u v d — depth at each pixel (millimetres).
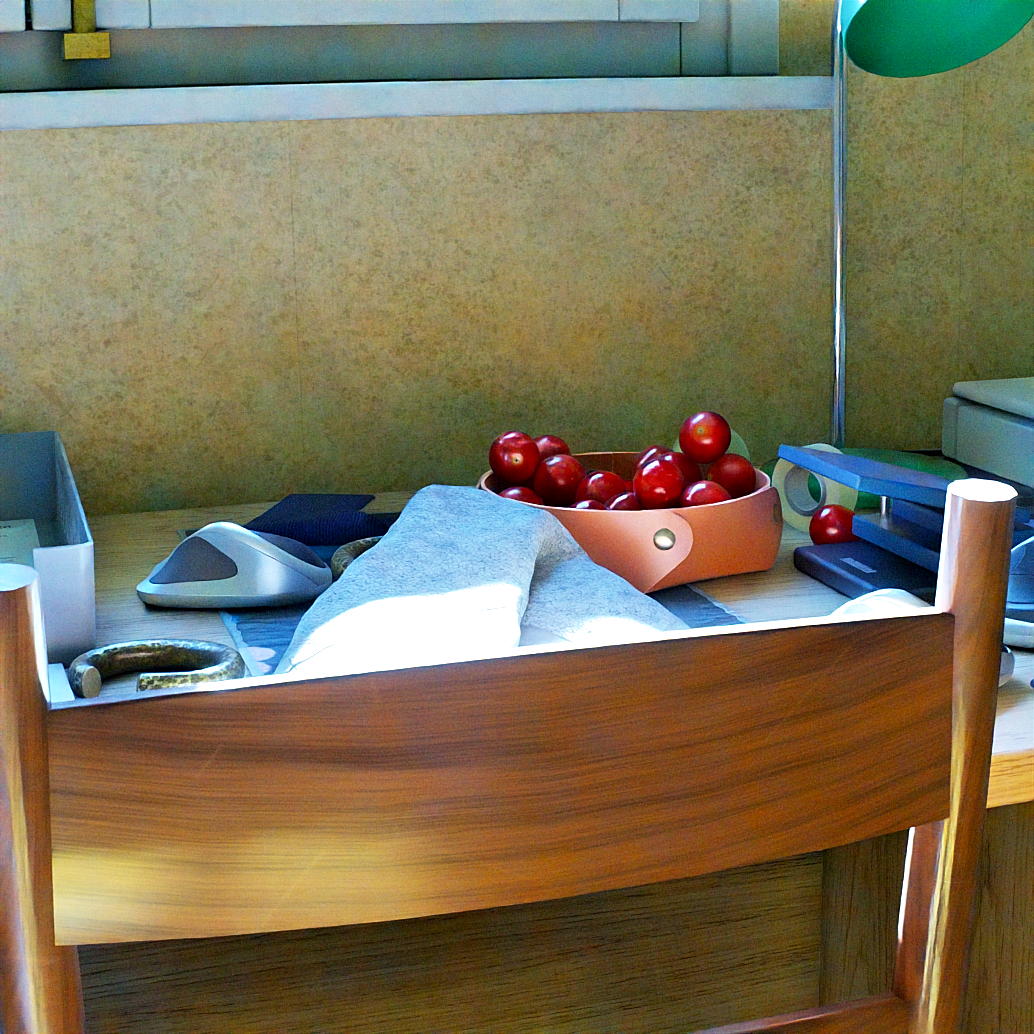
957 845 679
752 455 1413
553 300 1340
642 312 1362
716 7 1329
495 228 1316
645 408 1379
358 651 856
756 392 1403
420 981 1225
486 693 590
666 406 1384
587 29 1305
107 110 1145
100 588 1065
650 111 1331
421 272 1307
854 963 1261
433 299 1314
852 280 1406
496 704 592
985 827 1074
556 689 597
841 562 1034
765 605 1002
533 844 609
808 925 1306
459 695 588
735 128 1353
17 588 546
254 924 594
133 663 900
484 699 591
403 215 1295
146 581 1022
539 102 1224
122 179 1234
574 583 945
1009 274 1445
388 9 1243
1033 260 1449
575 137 1319
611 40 1312
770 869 1286
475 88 1210
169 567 1015
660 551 1018
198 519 1238
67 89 1212
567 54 1305
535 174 1316
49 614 900
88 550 899
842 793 649
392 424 1325
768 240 1379
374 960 1212
